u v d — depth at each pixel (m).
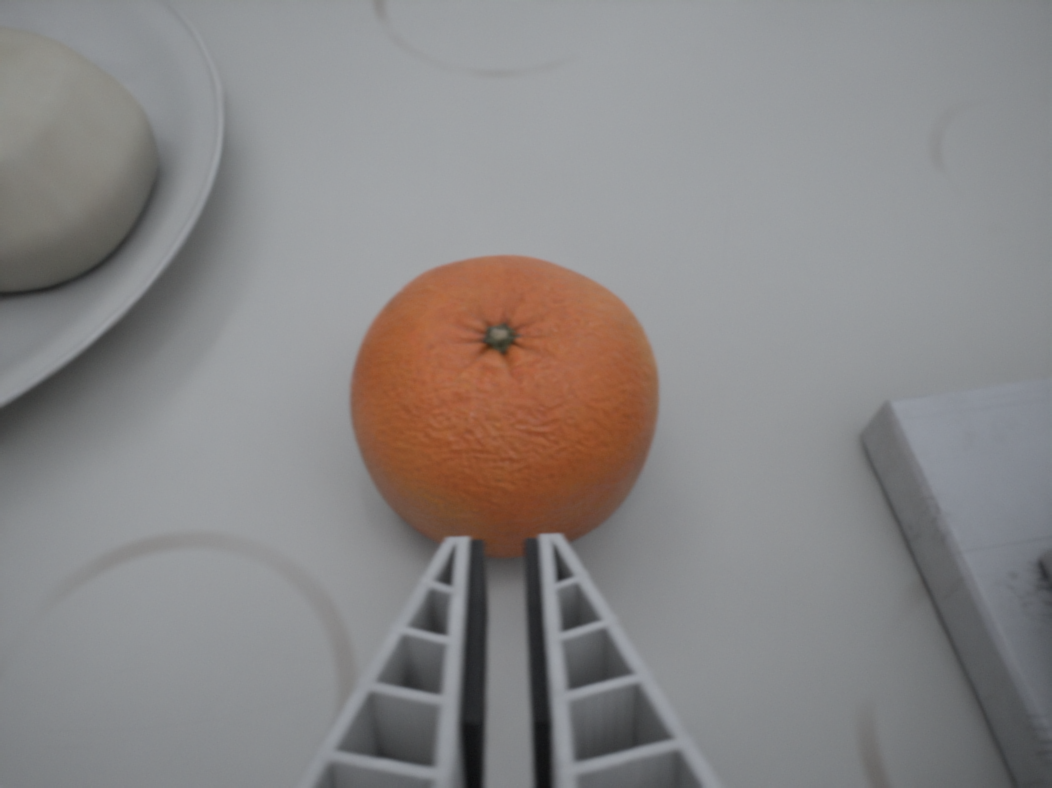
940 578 0.181
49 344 0.192
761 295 0.230
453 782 0.077
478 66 0.276
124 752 0.164
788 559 0.190
